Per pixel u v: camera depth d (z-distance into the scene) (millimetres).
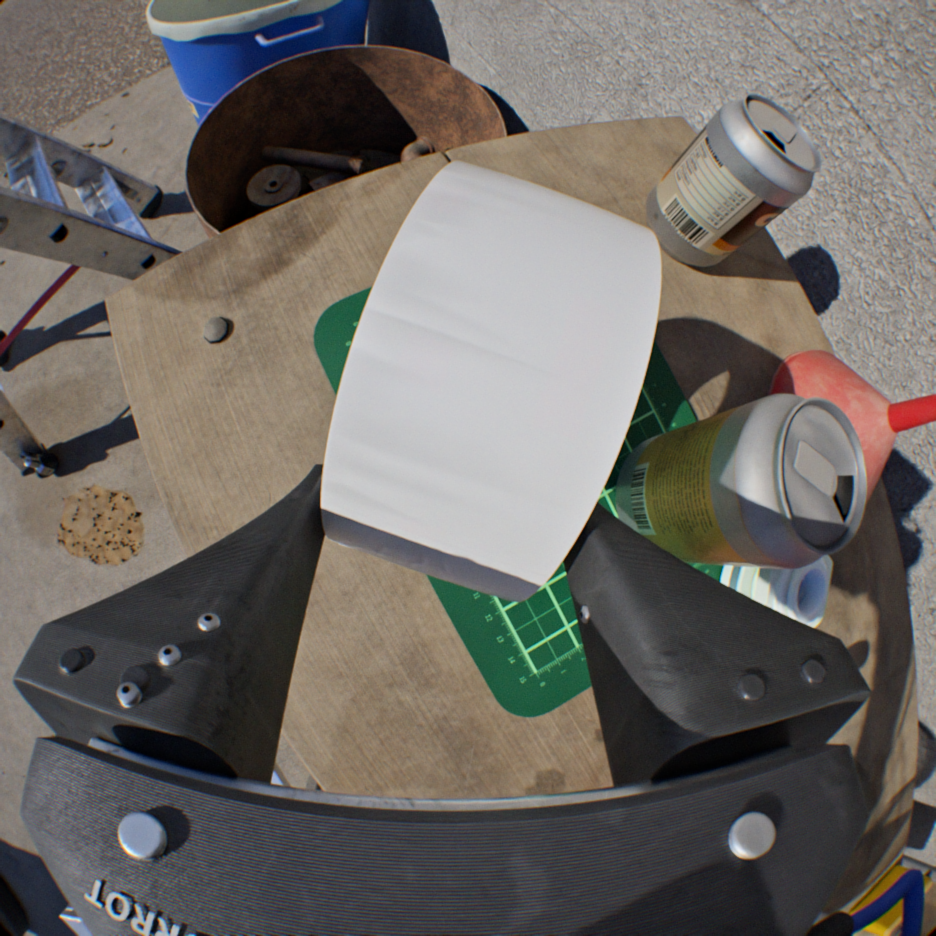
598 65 463
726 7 259
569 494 84
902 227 256
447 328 78
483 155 271
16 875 594
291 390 233
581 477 82
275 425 230
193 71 590
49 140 555
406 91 715
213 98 675
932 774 340
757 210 204
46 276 966
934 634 353
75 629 52
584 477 82
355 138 855
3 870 572
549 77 553
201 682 51
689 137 311
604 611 79
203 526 217
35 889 609
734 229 226
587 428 80
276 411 230
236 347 231
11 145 467
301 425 232
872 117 217
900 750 283
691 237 249
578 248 83
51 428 935
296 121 742
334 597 224
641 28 366
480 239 80
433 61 625
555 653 236
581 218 88
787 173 173
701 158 205
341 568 227
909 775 285
